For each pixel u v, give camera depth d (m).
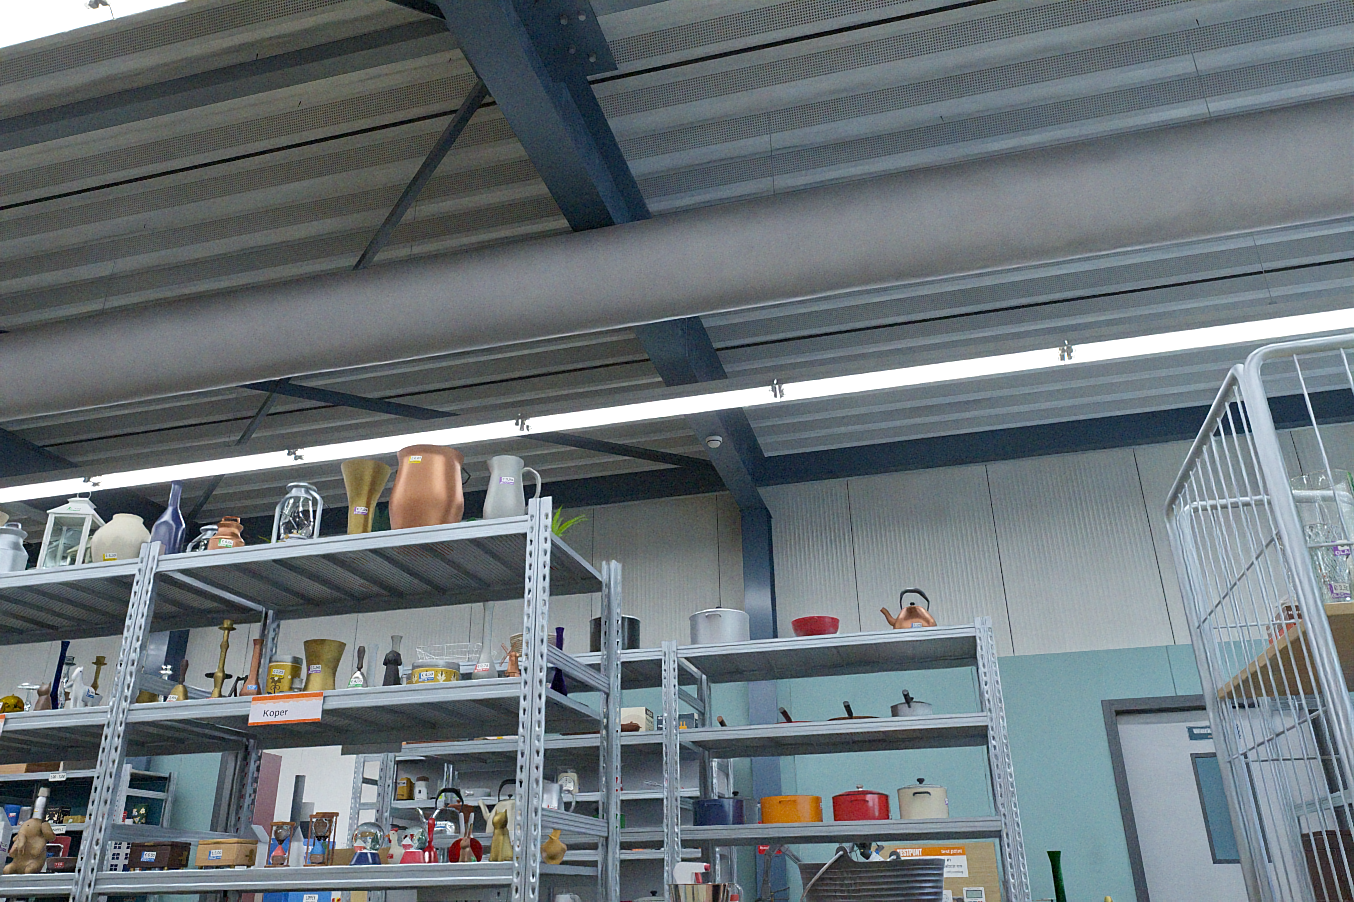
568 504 8.102
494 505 2.813
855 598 7.308
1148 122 4.683
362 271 4.443
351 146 4.736
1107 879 6.177
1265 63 4.331
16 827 7.505
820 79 4.230
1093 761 6.444
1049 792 6.441
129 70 4.113
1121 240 3.746
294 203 5.106
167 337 4.557
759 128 4.560
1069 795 6.405
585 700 7.462
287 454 6.204
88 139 4.681
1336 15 4.028
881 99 4.437
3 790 8.233
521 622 7.911
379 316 4.319
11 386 4.776
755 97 4.304
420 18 4.071
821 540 7.540
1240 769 1.929
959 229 3.780
